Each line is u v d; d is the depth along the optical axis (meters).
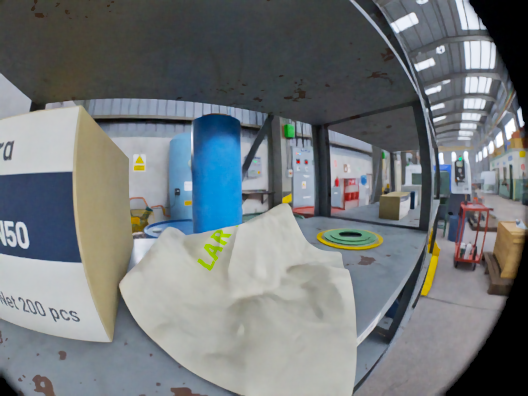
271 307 0.160
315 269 0.226
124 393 0.052
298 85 0.382
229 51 0.269
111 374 0.065
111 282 0.155
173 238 0.273
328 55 0.251
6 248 0.064
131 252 0.331
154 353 0.101
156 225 1.259
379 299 0.142
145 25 0.180
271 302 0.171
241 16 0.184
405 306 0.308
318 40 0.217
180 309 0.167
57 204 0.091
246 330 0.132
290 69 0.318
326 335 0.114
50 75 0.205
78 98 0.337
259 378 0.076
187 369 0.090
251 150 0.568
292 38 0.223
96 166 0.147
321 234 0.432
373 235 0.352
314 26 0.186
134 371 0.076
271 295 0.194
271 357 0.095
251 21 0.193
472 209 0.813
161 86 0.376
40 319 0.070
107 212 0.183
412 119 0.435
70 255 0.094
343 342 0.099
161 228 1.116
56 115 0.088
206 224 0.389
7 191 0.068
